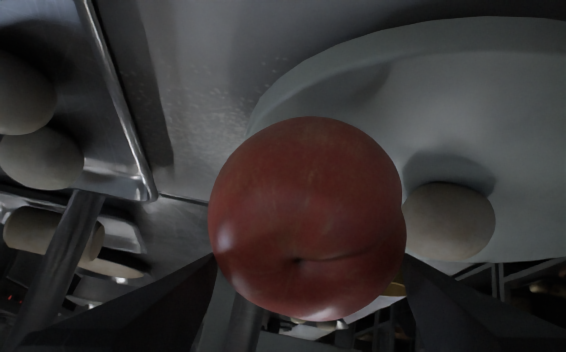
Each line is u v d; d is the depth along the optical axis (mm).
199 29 225
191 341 165
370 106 199
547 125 190
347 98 197
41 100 269
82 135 352
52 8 228
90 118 325
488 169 229
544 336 110
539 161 214
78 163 353
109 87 248
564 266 1910
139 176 402
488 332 114
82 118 327
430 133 210
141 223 641
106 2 220
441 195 238
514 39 158
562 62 158
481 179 239
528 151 209
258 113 226
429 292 153
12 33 253
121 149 362
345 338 4849
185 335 159
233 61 243
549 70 162
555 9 180
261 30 219
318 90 196
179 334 154
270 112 218
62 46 255
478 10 186
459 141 211
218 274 724
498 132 200
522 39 157
